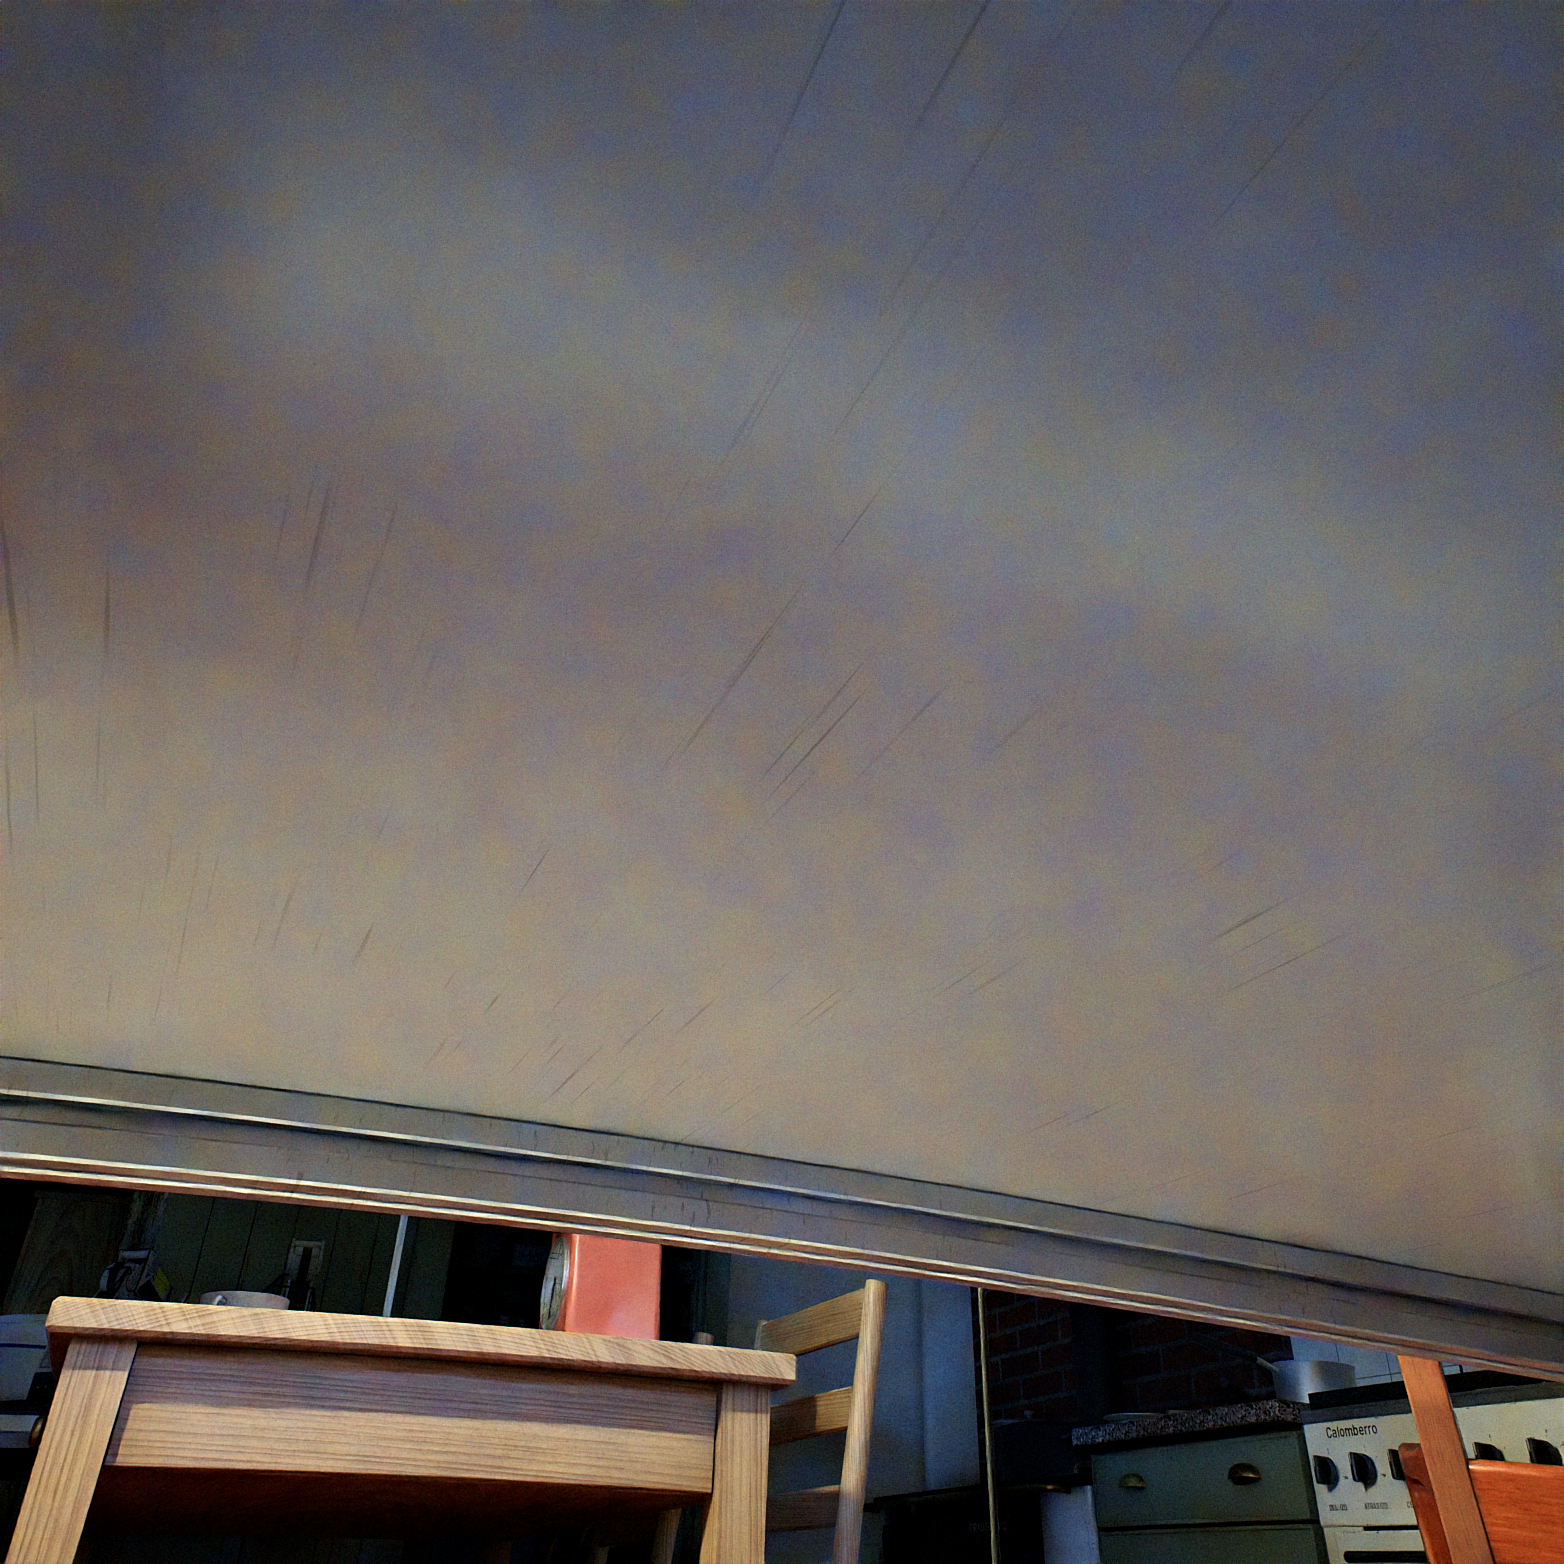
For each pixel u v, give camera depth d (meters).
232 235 0.261
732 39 0.225
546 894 0.496
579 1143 0.736
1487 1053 0.587
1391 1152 0.708
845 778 0.418
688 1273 8.261
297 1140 0.695
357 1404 1.572
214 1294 1.861
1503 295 0.263
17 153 0.250
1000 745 0.399
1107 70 0.227
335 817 0.451
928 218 0.250
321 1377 1.572
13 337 0.285
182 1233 4.484
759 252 0.258
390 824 0.454
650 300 0.268
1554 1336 0.932
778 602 0.345
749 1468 1.667
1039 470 0.303
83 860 0.484
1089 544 0.323
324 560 0.339
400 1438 1.572
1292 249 0.255
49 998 0.596
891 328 0.271
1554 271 0.258
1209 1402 3.784
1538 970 0.514
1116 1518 3.139
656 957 0.541
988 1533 3.603
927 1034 0.602
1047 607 0.343
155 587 0.351
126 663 0.381
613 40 0.226
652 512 0.319
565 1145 0.733
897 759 0.407
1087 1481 3.257
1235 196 0.246
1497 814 0.421
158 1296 3.755
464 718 0.397
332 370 0.287
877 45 0.225
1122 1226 0.837
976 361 0.277
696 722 0.394
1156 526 0.317
